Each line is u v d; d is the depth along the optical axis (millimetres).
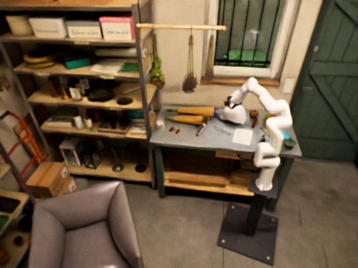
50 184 2405
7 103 2502
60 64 2268
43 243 1699
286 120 1697
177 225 2541
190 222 2563
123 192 1980
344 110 2735
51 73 2144
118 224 1809
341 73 2476
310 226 2494
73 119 2628
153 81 1921
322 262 2224
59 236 1831
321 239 2387
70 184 2731
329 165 3122
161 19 2196
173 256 2300
